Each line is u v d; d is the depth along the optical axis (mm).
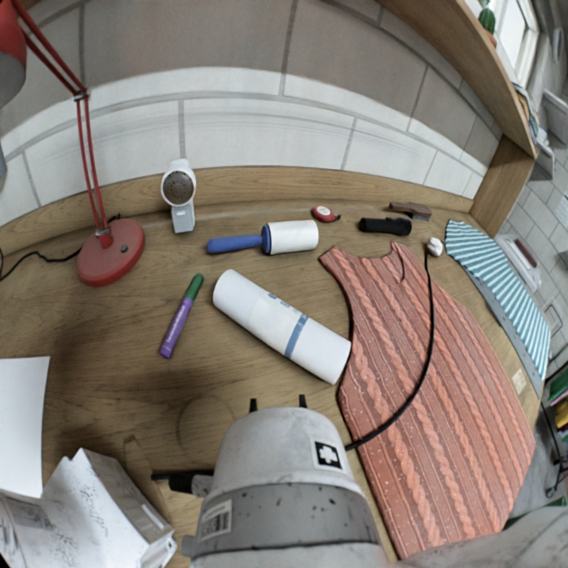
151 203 424
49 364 178
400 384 290
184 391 238
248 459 77
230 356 282
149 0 167
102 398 193
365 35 340
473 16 142
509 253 1101
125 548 68
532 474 695
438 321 388
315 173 546
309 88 407
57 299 243
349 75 406
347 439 239
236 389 256
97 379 204
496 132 667
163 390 230
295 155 515
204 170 434
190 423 216
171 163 329
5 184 162
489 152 755
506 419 253
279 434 89
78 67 170
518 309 510
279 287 376
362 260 463
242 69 337
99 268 290
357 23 317
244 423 100
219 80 336
